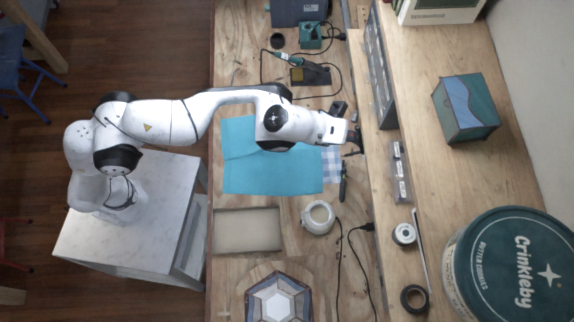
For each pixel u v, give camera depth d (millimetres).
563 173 621
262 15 1815
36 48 2437
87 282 2156
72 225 1541
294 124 949
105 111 989
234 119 1600
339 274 1368
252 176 1505
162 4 2922
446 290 601
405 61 773
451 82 684
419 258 923
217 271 1372
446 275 594
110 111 987
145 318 2090
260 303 1177
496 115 660
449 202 663
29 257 2203
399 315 874
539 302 533
